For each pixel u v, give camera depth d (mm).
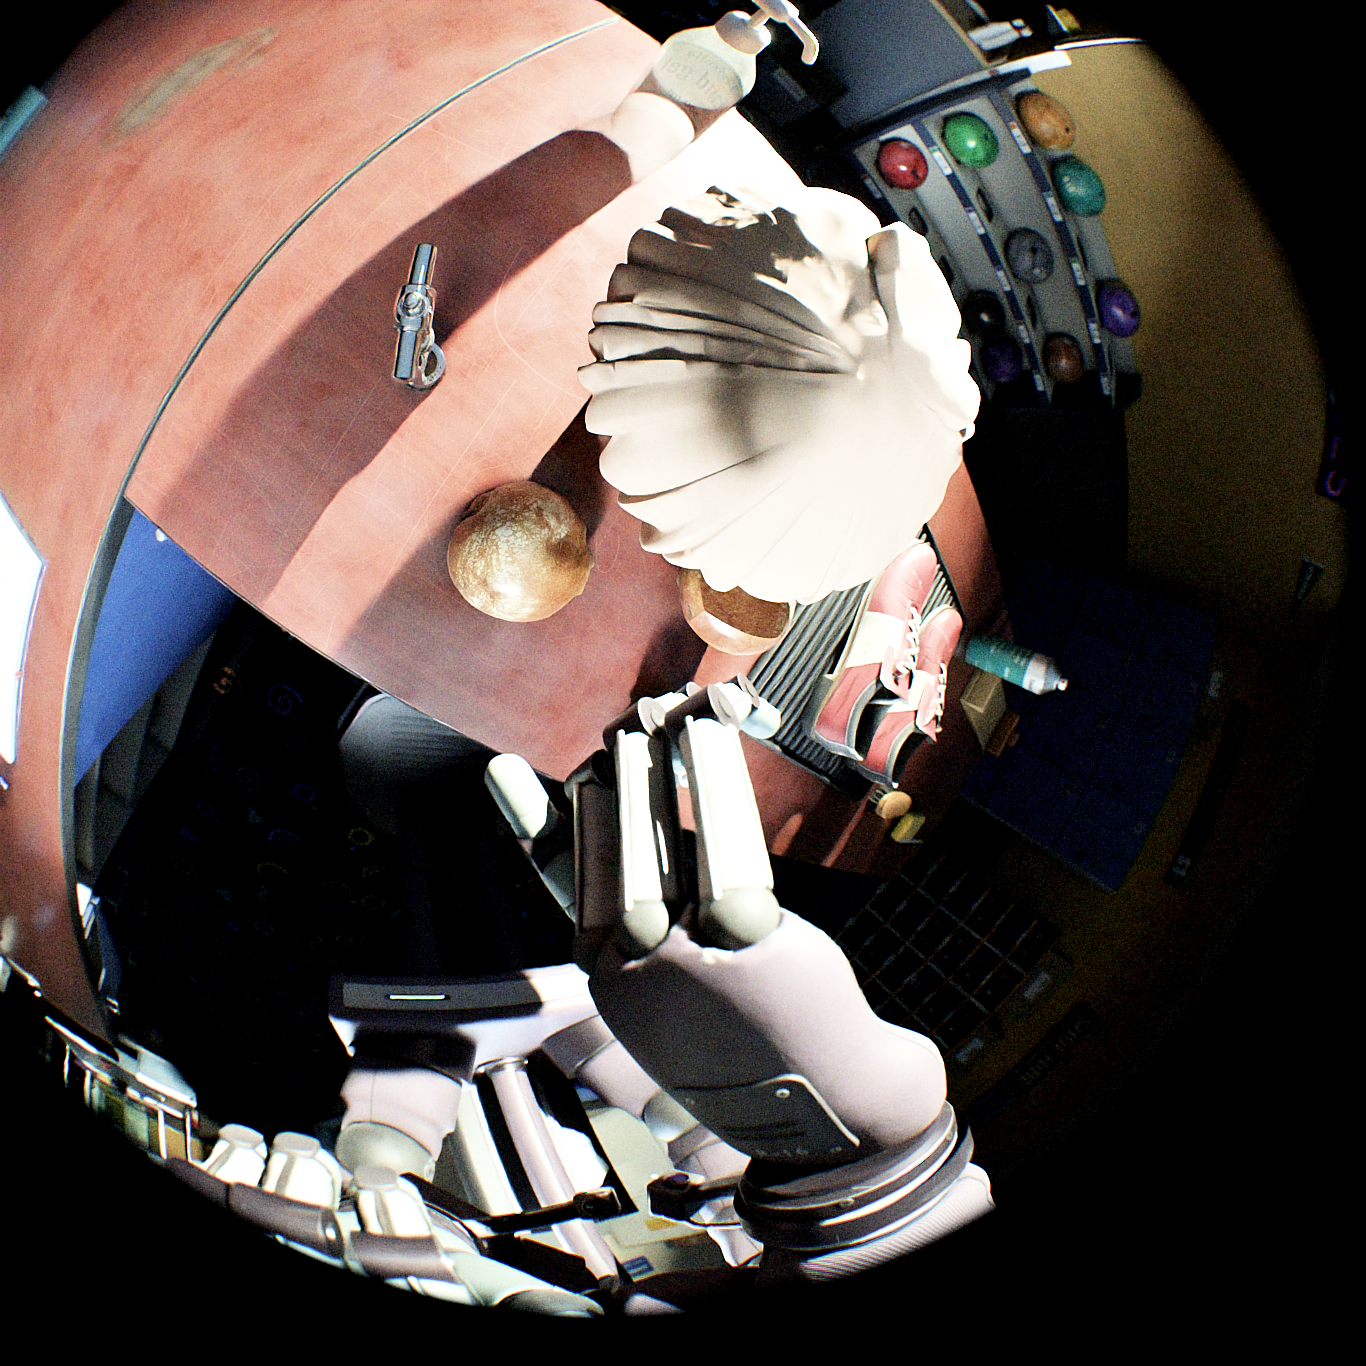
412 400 293
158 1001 900
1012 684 872
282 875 1171
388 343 277
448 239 271
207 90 132
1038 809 1509
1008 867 1683
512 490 301
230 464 252
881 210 1285
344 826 1232
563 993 404
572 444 342
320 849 1213
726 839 83
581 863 107
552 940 1699
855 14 625
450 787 1067
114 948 401
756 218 185
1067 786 1430
